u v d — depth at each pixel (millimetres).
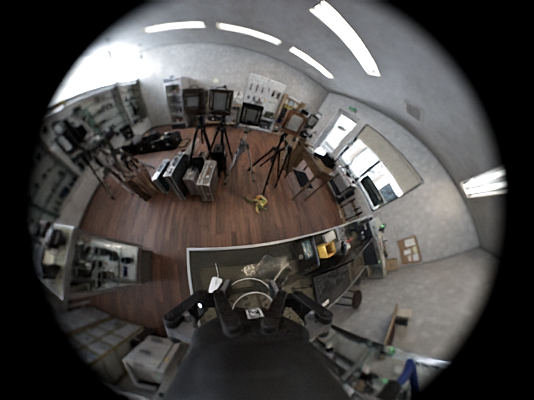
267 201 1600
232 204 1378
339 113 1783
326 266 404
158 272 607
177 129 1803
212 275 255
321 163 1094
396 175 925
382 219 1264
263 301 261
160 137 1189
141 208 785
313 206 1929
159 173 805
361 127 1340
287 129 839
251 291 270
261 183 1738
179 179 917
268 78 1418
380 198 1359
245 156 1969
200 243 995
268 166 2037
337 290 333
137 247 466
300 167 2495
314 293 312
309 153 1290
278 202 1665
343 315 653
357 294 710
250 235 1264
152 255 655
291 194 1860
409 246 636
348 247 476
